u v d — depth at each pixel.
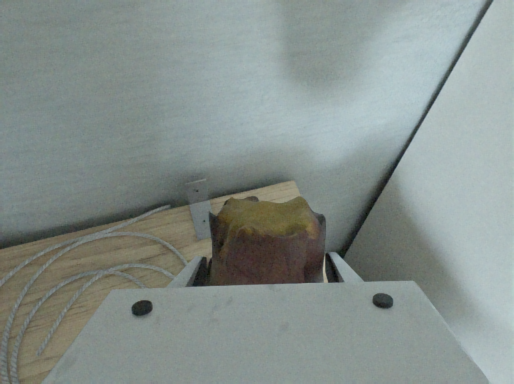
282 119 0.402
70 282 0.388
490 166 0.379
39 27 0.248
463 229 0.439
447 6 0.346
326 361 0.090
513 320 0.398
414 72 0.409
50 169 0.355
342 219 0.687
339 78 0.379
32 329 0.361
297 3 0.294
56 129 0.319
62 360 0.093
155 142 0.370
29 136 0.316
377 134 0.487
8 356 0.348
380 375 0.085
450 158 0.432
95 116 0.321
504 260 0.390
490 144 0.373
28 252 0.402
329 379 0.085
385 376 0.085
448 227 0.464
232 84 0.340
